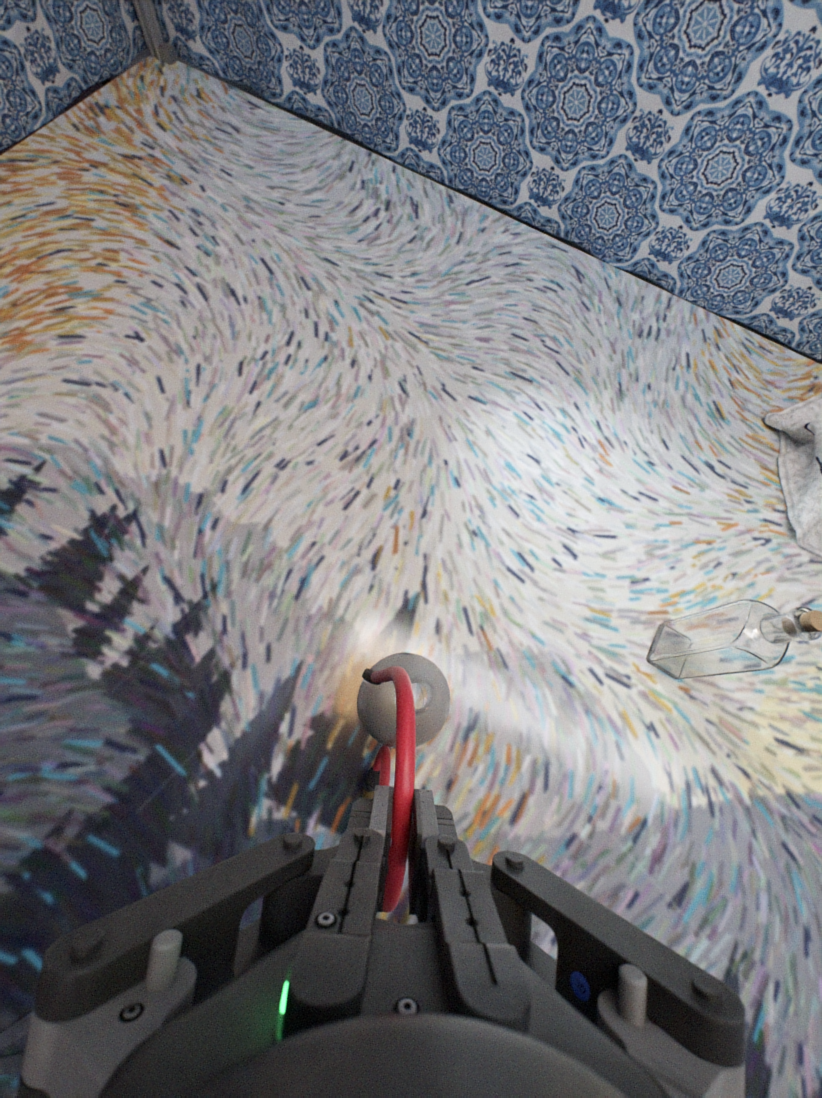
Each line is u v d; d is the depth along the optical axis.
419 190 0.729
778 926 0.440
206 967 0.094
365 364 0.595
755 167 0.574
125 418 0.517
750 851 0.460
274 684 0.446
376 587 0.495
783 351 0.729
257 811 0.407
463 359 0.623
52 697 0.413
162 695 0.427
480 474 0.564
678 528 0.581
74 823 0.385
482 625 0.498
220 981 0.096
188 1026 0.069
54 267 0.573
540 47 0.567
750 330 0.784
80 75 0.678
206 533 0.486
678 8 0.497
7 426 0.493
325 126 0.791
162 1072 0.062
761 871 0.455
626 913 0.424
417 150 0.717
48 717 0.408
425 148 0.711
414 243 0.686
